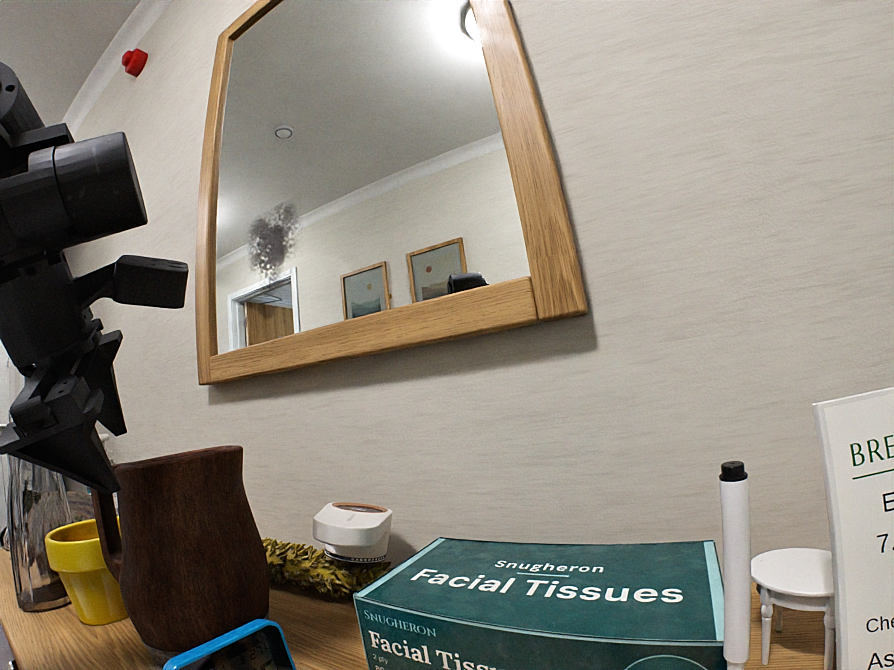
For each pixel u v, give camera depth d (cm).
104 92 125.0
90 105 132.9
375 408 47.1
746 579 11.8
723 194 31.2
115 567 27.0
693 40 32.1
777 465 27.9
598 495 35.0
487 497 40.1
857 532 12.8
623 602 19.2
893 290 23.9
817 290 27.2
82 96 130.8
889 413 13.3
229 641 17.1
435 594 23.9
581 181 37.4
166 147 82.0
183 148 77.0
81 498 45.6
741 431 29.7
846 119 25.6
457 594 23.6
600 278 36.3
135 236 85.9
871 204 24.8
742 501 12.2
